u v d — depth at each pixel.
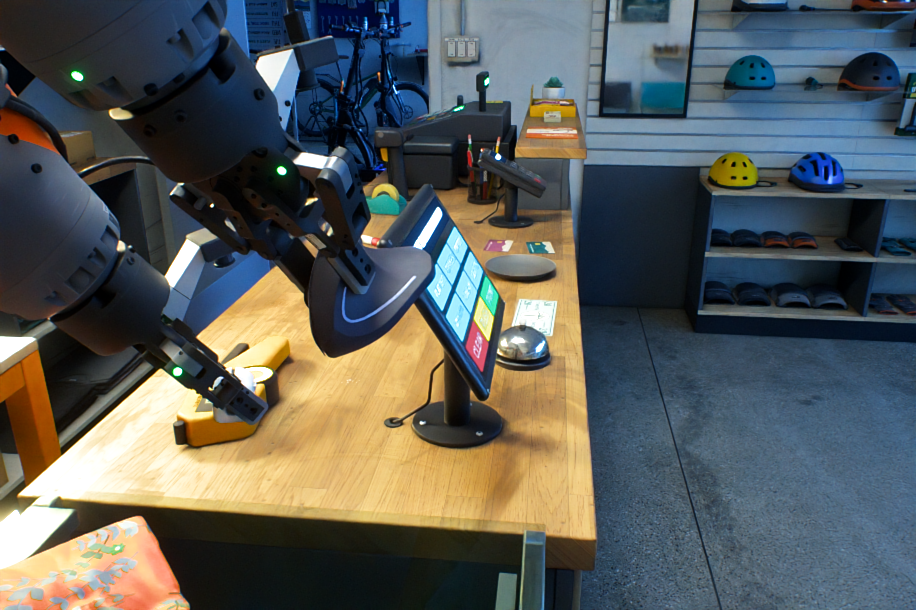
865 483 2.400
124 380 2.873
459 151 2.339
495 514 0.757
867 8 3.042
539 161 1.910
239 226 0.458
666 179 3.614
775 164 3.530
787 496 2.336
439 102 3.620
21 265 0.472
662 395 2.961
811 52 3.343
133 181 2.834
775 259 3.707
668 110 3.487
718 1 3.315
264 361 1.019
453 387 0.889
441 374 1.054
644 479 2.423
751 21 3.328
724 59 3.396
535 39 3.480
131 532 0.672
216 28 0.364
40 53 0.330
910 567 2.033
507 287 1.393
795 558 2.068
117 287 0.526
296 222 0.435
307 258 0.506
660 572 2.017
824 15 3.285
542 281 1.425
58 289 0.492
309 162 0.410
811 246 3.470
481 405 0.957
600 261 3.796
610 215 3.708
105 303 0.526
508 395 0.995
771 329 3.493
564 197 1.935
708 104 3.471
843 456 2.547
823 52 3.337
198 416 0.867
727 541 2.136
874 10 3.021
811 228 3.634
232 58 0.381
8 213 0.455
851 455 2.553
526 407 0.964
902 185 3.380
